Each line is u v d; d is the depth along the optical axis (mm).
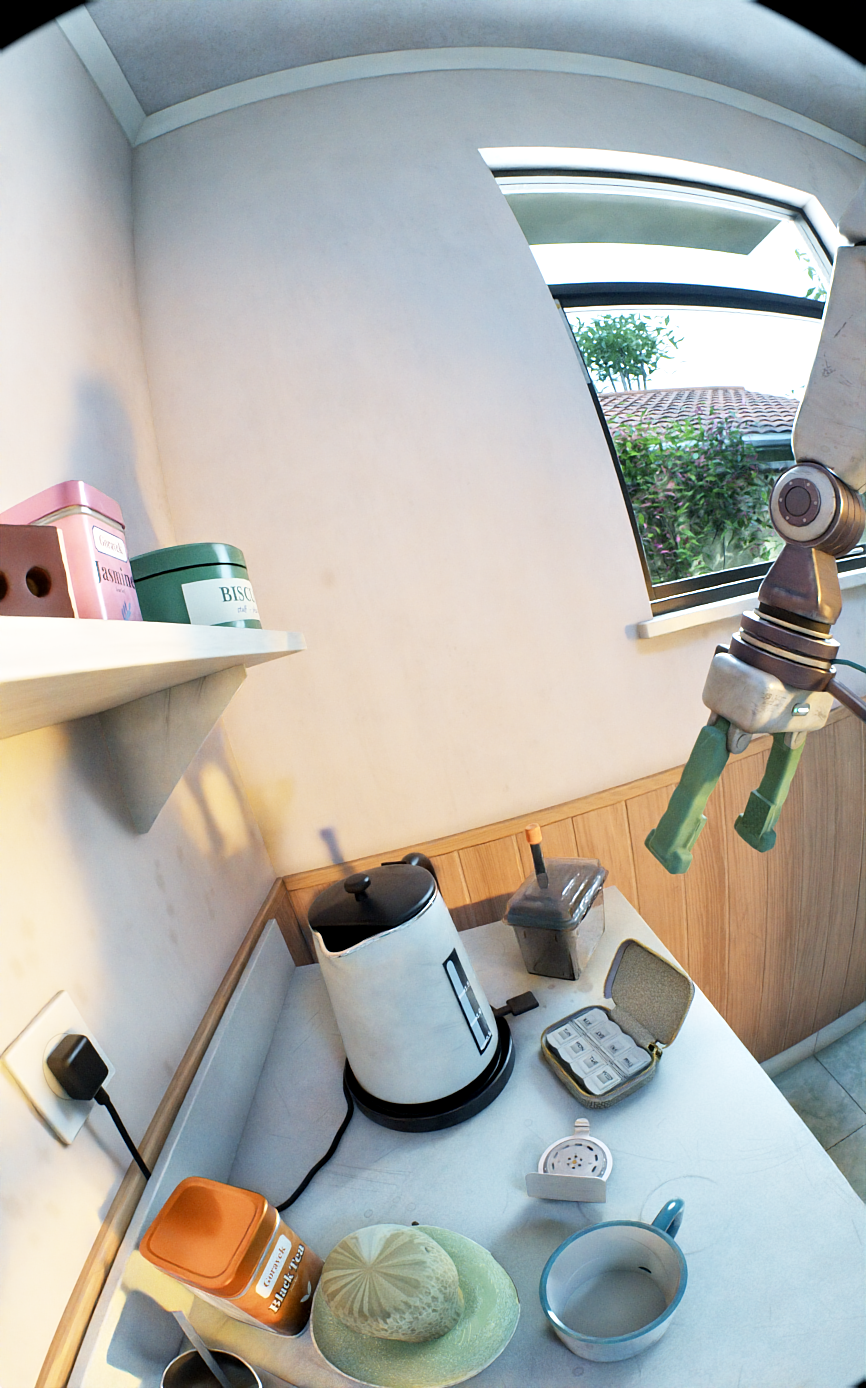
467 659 775
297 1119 413
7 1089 201
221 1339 169
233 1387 109
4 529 149
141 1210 230
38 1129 207
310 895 822
